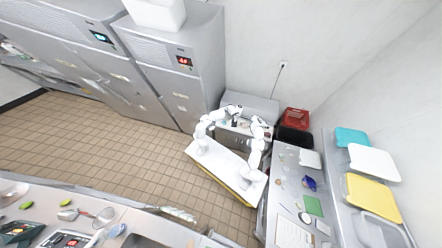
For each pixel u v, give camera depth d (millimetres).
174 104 1870
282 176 1602
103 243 1337
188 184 2355
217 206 2186
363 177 1022
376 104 1303
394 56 1330
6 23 1595
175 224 1370
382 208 938
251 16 1487
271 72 1914
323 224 1371
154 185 2360
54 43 1603
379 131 1207
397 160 1056
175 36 1131
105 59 1534
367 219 977
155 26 1154
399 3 1239
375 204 945
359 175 1129
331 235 1360
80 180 2451
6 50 2721
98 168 2541
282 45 1609
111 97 2336
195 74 1272
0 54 2624
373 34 1386
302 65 1727
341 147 1249
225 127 1962
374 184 1005
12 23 1586
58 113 3178
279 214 1410
